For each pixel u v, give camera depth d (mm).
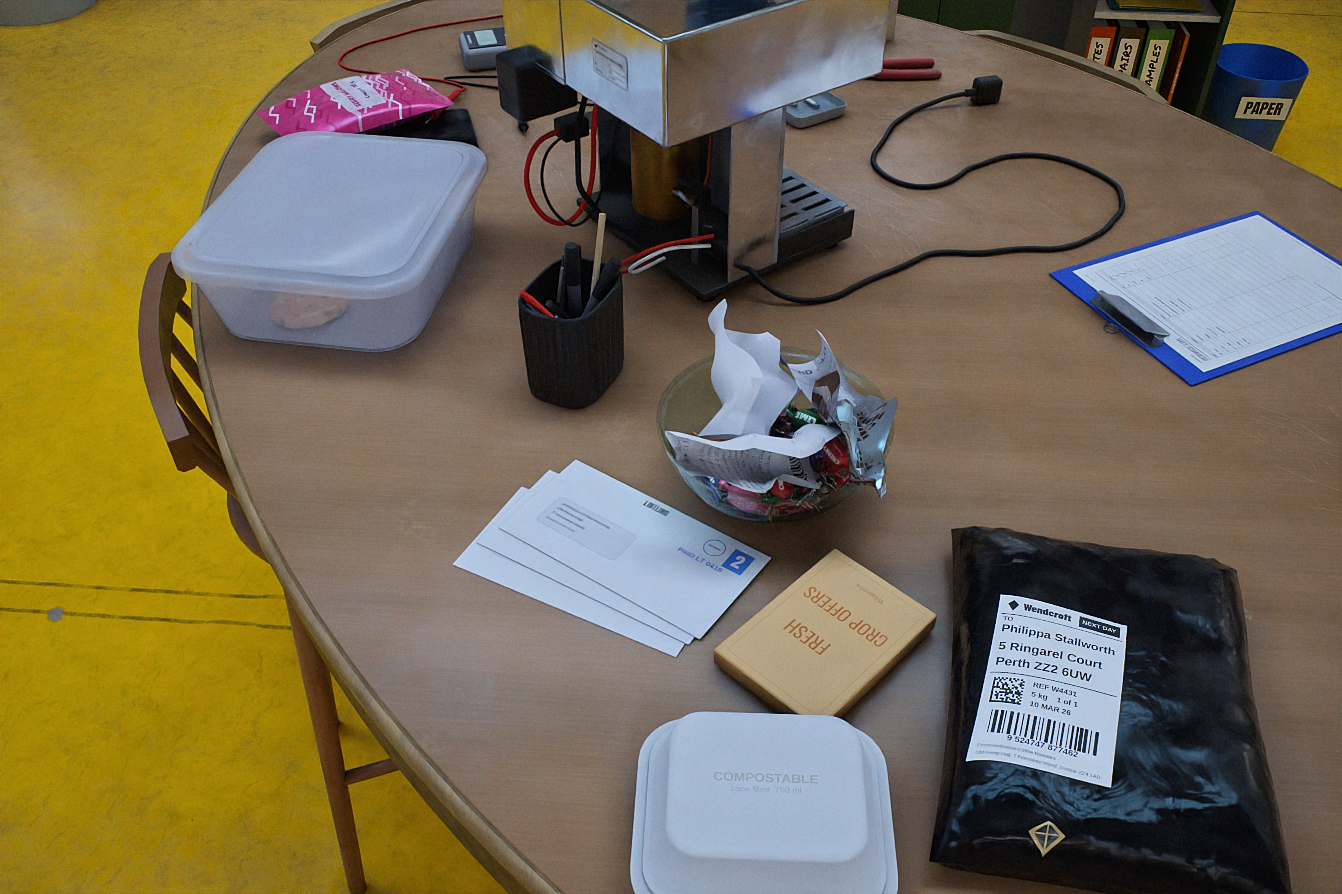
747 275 1324
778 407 1053
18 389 2790
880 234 1429
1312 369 1230
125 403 2750
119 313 3024
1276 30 4402
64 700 2117
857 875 737
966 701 855
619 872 809
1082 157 1576
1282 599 992
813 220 1357
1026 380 1216
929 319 1297
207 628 2243
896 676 934
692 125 1123
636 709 910
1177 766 792
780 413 1037
